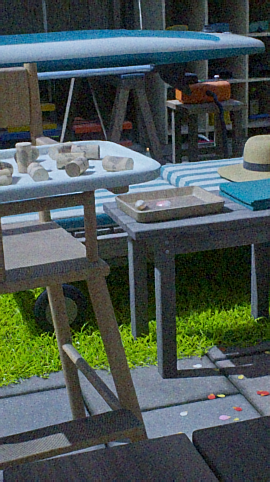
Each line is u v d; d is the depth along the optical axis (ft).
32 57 10.228
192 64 18.259
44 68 10.335
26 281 4.332
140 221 6.887
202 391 6.975
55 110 17.159
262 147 9.189
